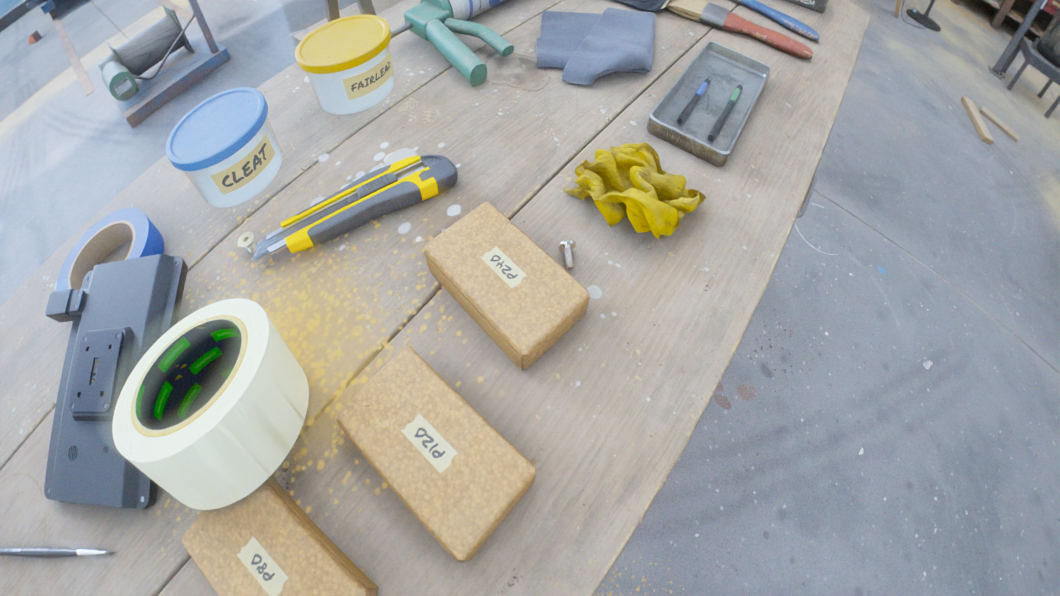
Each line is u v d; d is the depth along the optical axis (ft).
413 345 0.979
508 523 0.787
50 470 0.758
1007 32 9.470
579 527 0.781
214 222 1.198
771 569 2.949
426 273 1.081
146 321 0.880
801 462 3.363
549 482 0.826
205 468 0.631
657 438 0.864
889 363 3.790
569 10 1.810
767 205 1.190
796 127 1.391
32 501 0.751
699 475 3.363
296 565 0.666
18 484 0.767
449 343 0.981
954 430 3.379
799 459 3.377
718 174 1.253
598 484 0.821
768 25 1.812
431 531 0.712
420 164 1.221
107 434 0.780
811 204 4.895
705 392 0.911
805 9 1.961
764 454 3.420
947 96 6.603
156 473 0.606
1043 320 3.968
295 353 0.967
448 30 1.524
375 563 0.748
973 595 2.596
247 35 7.553
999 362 3.715
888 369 3.757
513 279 0.960
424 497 0.732
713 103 1.427
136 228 1.086
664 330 0.989
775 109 1.442
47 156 6.072
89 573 0.688
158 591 0.696
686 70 1.449
